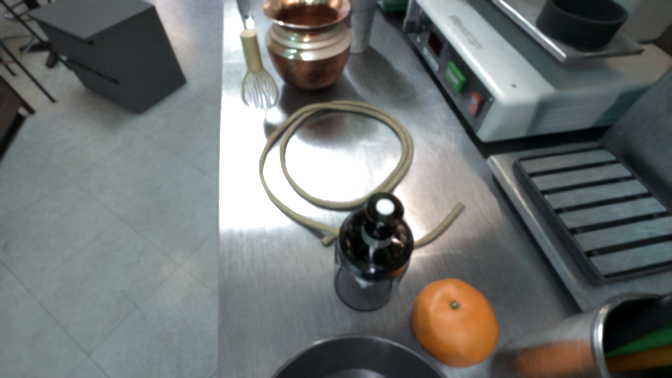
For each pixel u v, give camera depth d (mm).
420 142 417
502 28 436
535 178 334
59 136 1662
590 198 319
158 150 1613
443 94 480
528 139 425
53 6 1554
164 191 1459
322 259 317
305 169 386
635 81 367
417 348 269
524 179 338
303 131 426
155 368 1031
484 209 356
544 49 405
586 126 407
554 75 370
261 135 420
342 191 367
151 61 1697
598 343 155
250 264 312
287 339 272
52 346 1063
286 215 346
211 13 2519
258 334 273
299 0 435
